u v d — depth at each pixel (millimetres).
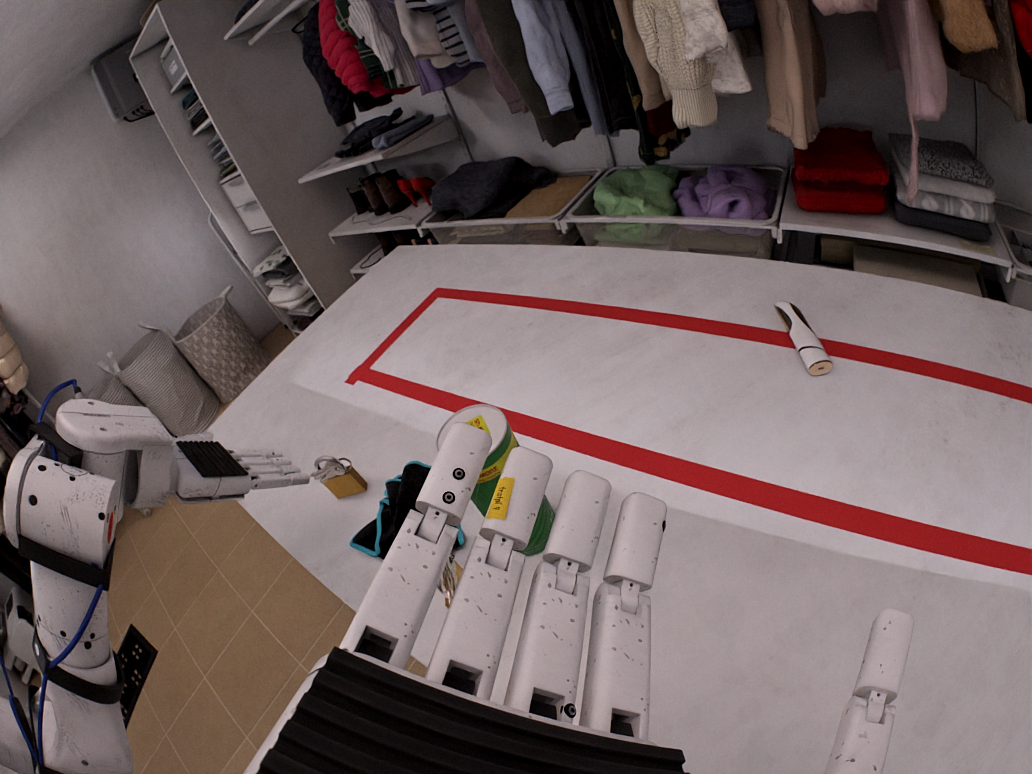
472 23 862
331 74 1185
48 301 1738
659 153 1046
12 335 1561
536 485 139
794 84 646
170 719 1122
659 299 745
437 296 989
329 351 984
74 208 1751
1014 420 360
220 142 1910
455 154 1873
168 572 1670
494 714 73
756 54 938
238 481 439
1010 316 449
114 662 256
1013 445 344
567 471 570
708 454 518
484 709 74
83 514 236
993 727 166
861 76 869
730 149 1279
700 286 735
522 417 659
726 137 1257
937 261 906
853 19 758
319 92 1879
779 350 586
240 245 2309
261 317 2945
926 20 381
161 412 2201
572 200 1409
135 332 2246
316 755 51
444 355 826
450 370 789
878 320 555
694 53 656
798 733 282
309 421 824
